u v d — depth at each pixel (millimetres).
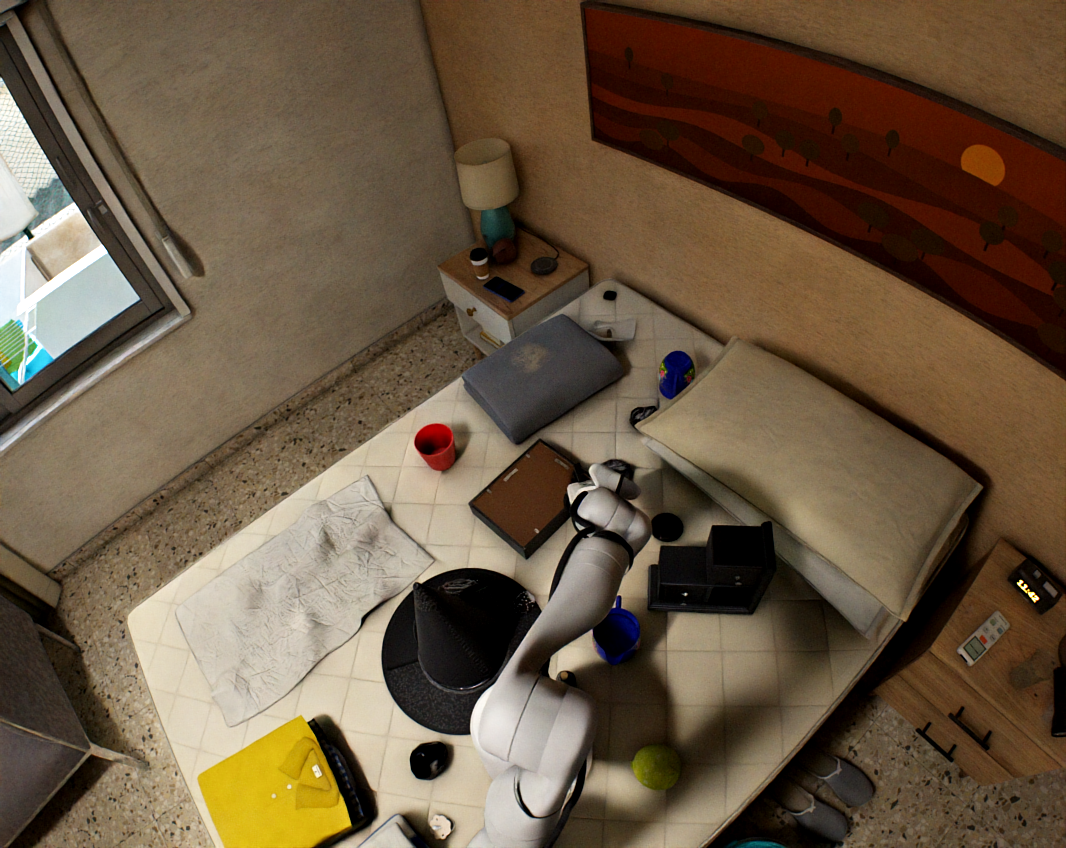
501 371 1650
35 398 1868
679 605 1232
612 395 1644
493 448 1598
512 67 1739
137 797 1635
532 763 505
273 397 2521
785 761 1021
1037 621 1069
